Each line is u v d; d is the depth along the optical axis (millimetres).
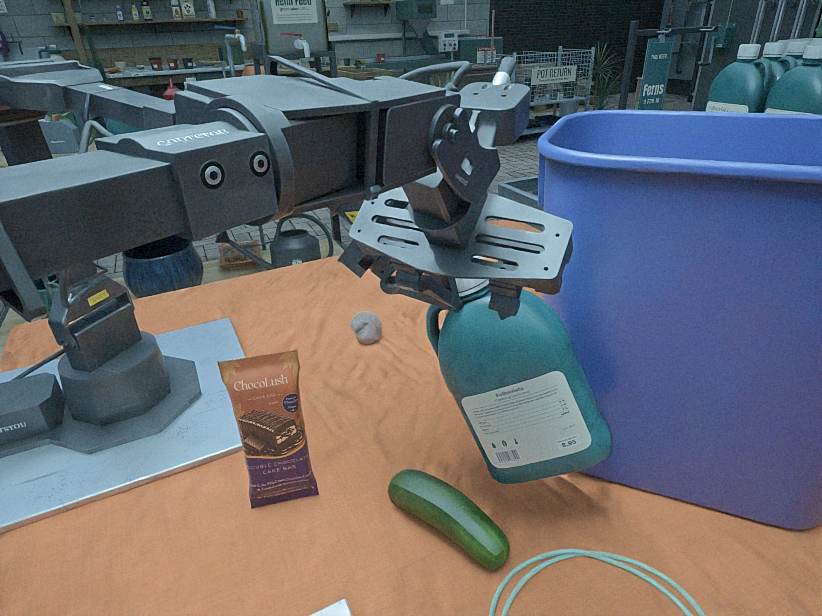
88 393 682
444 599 498
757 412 497
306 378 818
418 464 651
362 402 762
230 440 684
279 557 544
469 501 545
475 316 481
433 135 244
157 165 148
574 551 529
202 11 6339
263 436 550
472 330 483
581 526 565
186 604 503
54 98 515
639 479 593
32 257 127
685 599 491
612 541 547
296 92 210
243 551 551
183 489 629
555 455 500
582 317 523
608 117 641
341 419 730
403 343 898
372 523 577
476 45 7222
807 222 405
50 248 130
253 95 199
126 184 141
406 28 7419
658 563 524
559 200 491
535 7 8094
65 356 724
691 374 506
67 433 693
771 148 591
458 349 492
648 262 470
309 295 1069
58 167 149
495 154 298
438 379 805
